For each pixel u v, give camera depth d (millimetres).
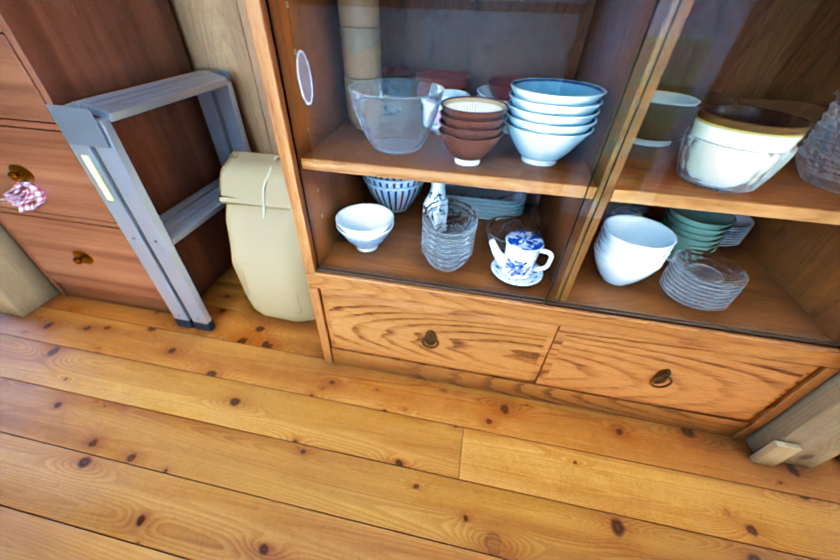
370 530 595
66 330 924
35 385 796
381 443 710
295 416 751
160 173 844
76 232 824
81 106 600
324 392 797
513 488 650
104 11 673
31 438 703
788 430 643
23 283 944
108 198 695
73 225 810
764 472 682
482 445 711
